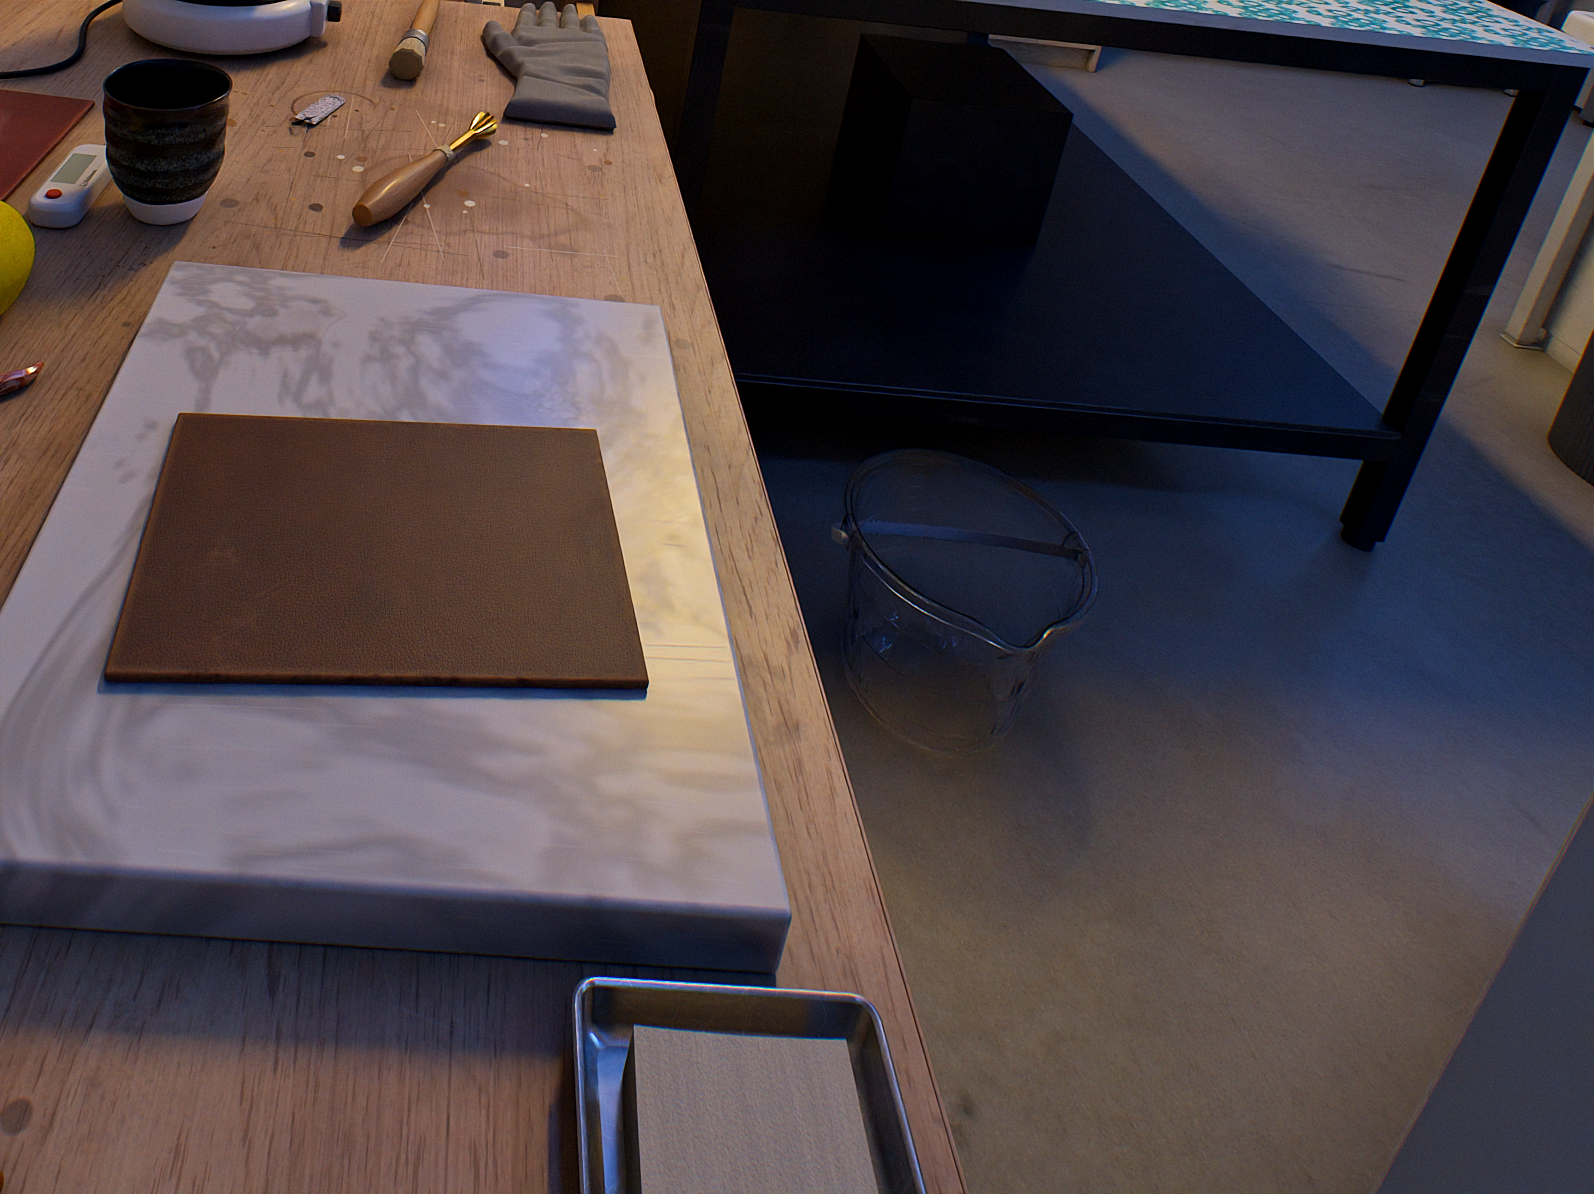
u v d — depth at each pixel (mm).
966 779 1498
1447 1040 1272
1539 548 2040
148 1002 379
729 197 2404
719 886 405
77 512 527
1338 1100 1206
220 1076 363
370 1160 348
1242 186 3345
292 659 463
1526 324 2658
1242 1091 1204
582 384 654
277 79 1064
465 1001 390
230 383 621
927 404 1873
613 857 410
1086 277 2264
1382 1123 1191
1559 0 4405
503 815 419
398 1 1295
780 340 1947
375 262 801
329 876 393
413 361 656
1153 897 1383
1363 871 1443
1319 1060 1239
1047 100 2335
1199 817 1486
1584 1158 690
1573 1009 687
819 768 484
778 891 405
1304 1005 1289
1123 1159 1137
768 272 2146
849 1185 333
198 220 825
